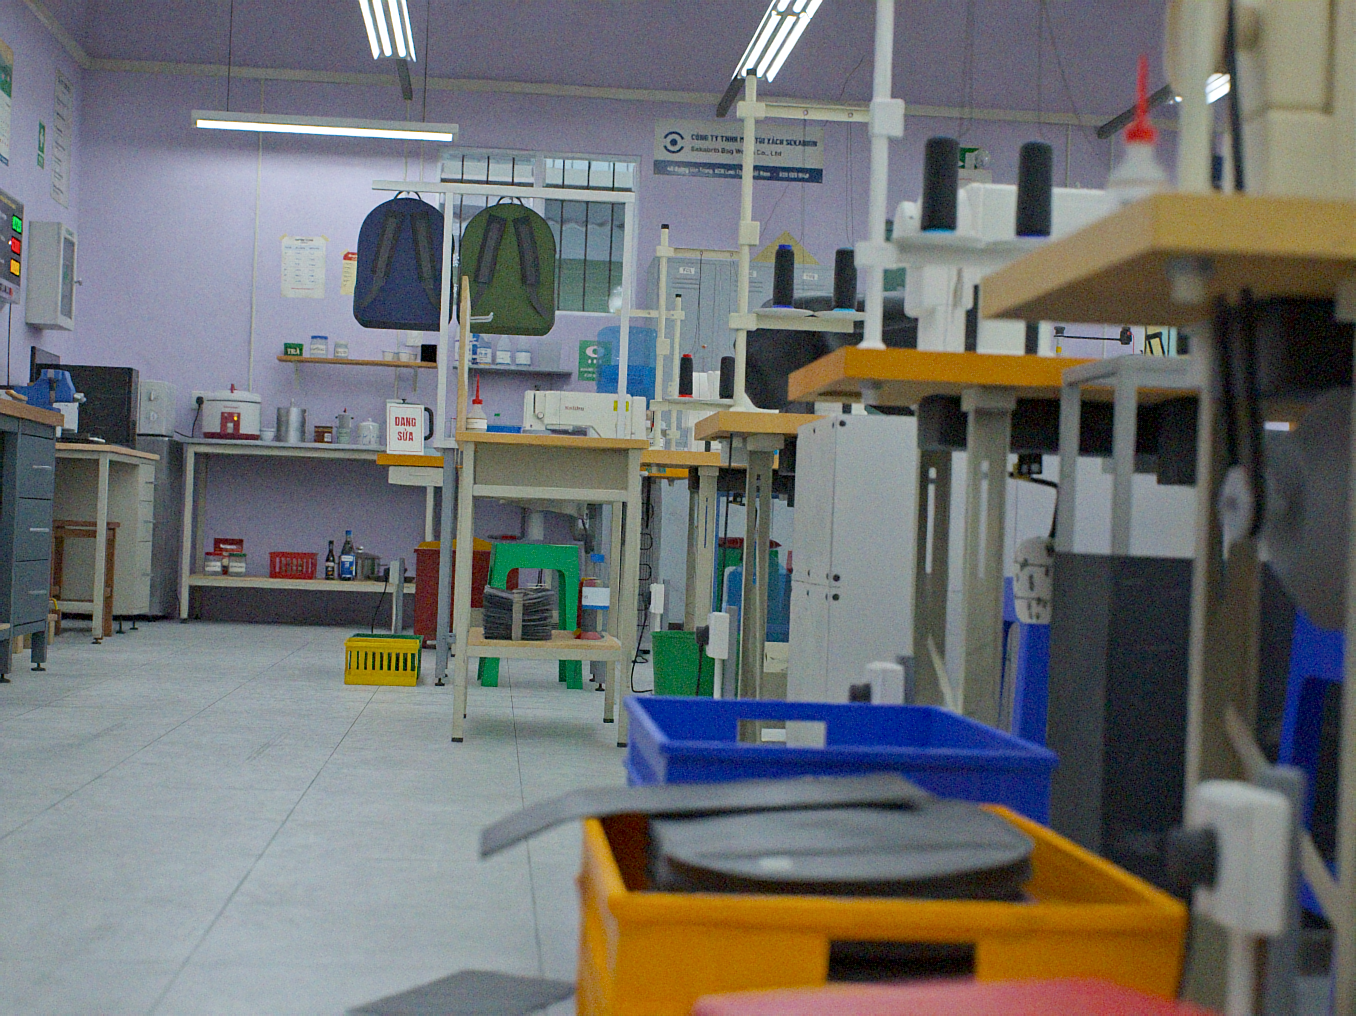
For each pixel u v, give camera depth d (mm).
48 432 6710
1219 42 1833
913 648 3341
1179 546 4063
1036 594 3349
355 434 10640
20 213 8997
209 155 10589
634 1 10772
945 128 10902
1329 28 1859
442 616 6809
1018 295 1935
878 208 2951
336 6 10646
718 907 1531
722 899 1535
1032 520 4040
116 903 2822
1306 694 2492
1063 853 1879
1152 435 3189
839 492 4009
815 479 4223
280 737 5029
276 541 10604
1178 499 4064
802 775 2159
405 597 10655
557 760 4768
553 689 6855
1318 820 2628
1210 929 2014
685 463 6811
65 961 2448
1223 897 1462
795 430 4522
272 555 10120
